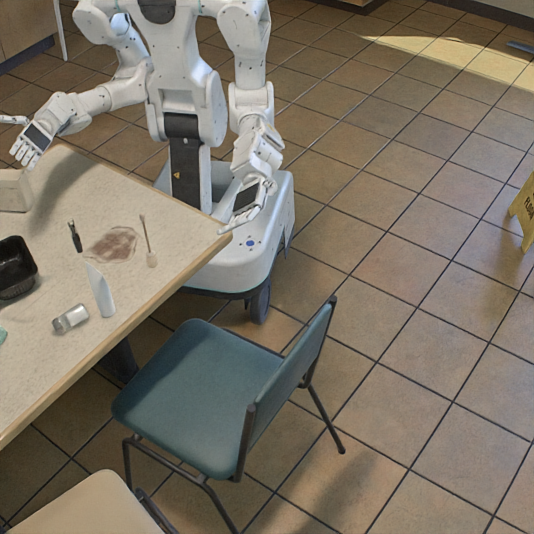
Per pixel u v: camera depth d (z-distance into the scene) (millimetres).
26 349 1518
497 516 1920
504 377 2281
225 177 2568
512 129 3346
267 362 1837
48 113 1683
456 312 2504
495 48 3989
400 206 2946
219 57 3998
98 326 1560
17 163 3331
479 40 4068
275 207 2399
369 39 4095
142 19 1742
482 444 2101
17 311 1604
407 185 3048
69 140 3447
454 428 2152
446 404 2220
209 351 1874
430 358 2361
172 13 1696
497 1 4190
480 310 2504
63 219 1840
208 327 1936
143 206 1861
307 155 3239
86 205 1878
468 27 4205
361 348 2409
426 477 2035
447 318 2486
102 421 2236
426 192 3007
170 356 1865
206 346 1886
